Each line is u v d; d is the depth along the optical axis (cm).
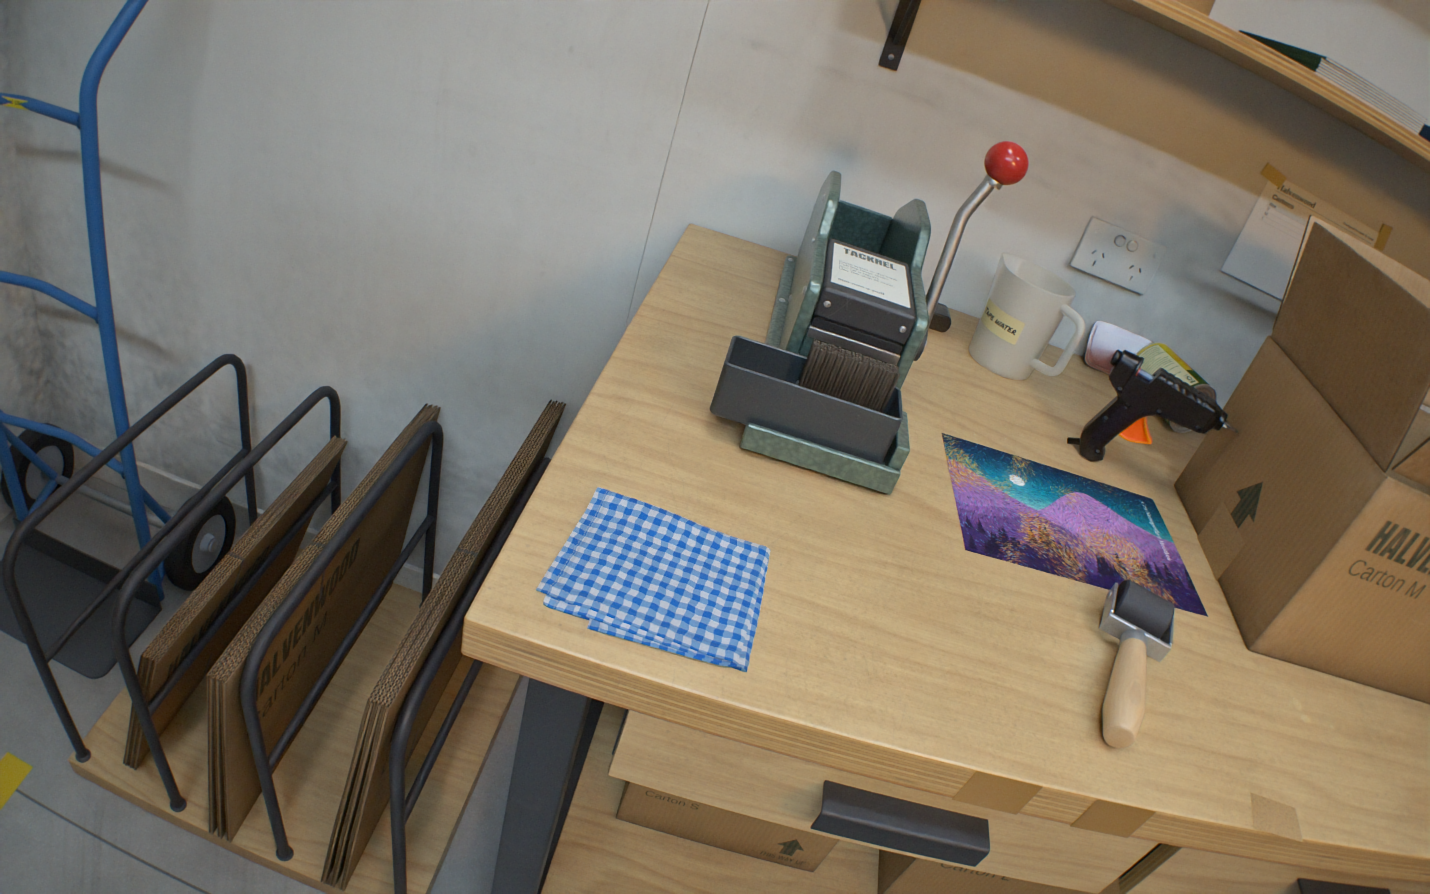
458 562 95.8
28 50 109.2
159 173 118.9
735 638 51.9
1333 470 60.1
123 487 160.3
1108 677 58.1
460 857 121.7
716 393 68.0
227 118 112.0
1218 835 49.2
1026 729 52.1
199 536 141.4
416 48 102.7
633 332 81.6
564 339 123.7
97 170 93.4
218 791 98.4
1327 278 64.5
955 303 110.1
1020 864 58.7
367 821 101.1
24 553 138.6
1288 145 89.0
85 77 85.7
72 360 144.8
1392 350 54.3
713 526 61.2
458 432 136.6
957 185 101.4
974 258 106.2
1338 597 60.2
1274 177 91.2
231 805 101.4
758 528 62.4
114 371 111.1
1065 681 56.8
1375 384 56.3
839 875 114.3
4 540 139.7
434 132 109.0
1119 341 106.9
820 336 69.9
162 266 128.7
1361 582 59.0
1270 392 72.2
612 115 104.2
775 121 101.2
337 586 115.4
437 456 133.8
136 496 125.4
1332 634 62.4
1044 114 94.3
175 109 112.3
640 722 55.7
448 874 118.8
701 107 101.8
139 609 138.6
